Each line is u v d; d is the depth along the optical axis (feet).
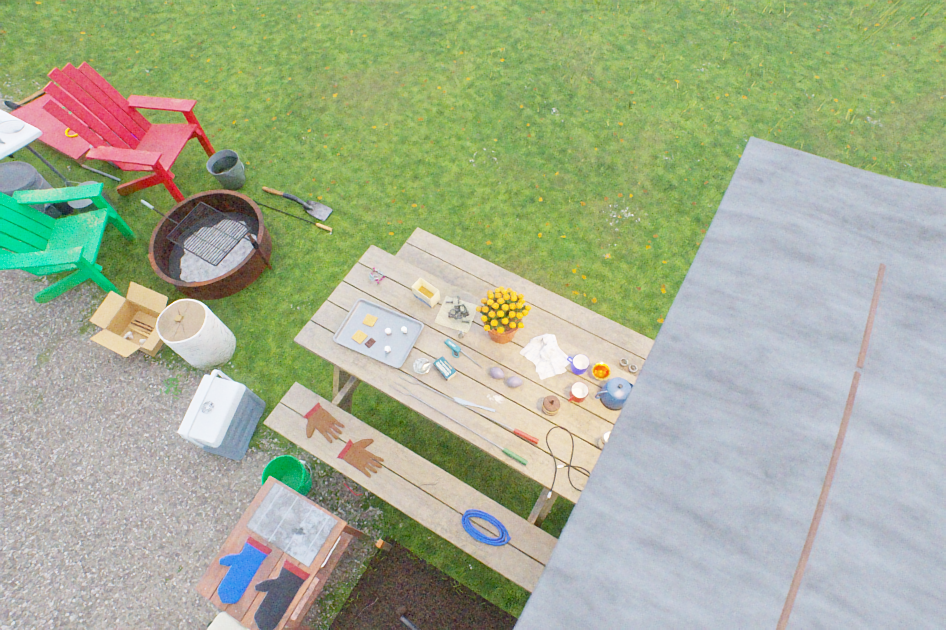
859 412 2.761
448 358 9.080
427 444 10.901
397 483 9.149
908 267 3.159
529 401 8.718
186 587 9.687
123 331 12.138
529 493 10.446
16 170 12.897
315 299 12.477
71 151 14.566
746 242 3.432
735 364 3.017
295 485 10.549
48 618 9.489
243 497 10.464
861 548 2.427
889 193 3.469
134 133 13.145
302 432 9.571
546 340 9.180
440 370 8.862
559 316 10.572
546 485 8.116
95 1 18.031
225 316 12.300
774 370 2.963
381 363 9.053
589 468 8.224
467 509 8.945
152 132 13.439
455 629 9.399
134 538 10.078
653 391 3.007
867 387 2.823
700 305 3.245
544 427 8.520
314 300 12.465
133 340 12.033
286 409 9.768
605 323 10.490
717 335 3.126
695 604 2.433
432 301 9.356
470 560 9.917
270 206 13.738
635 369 9.979
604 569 2.577
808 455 2.696
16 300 12.588
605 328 10.440
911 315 2.994
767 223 3.485
